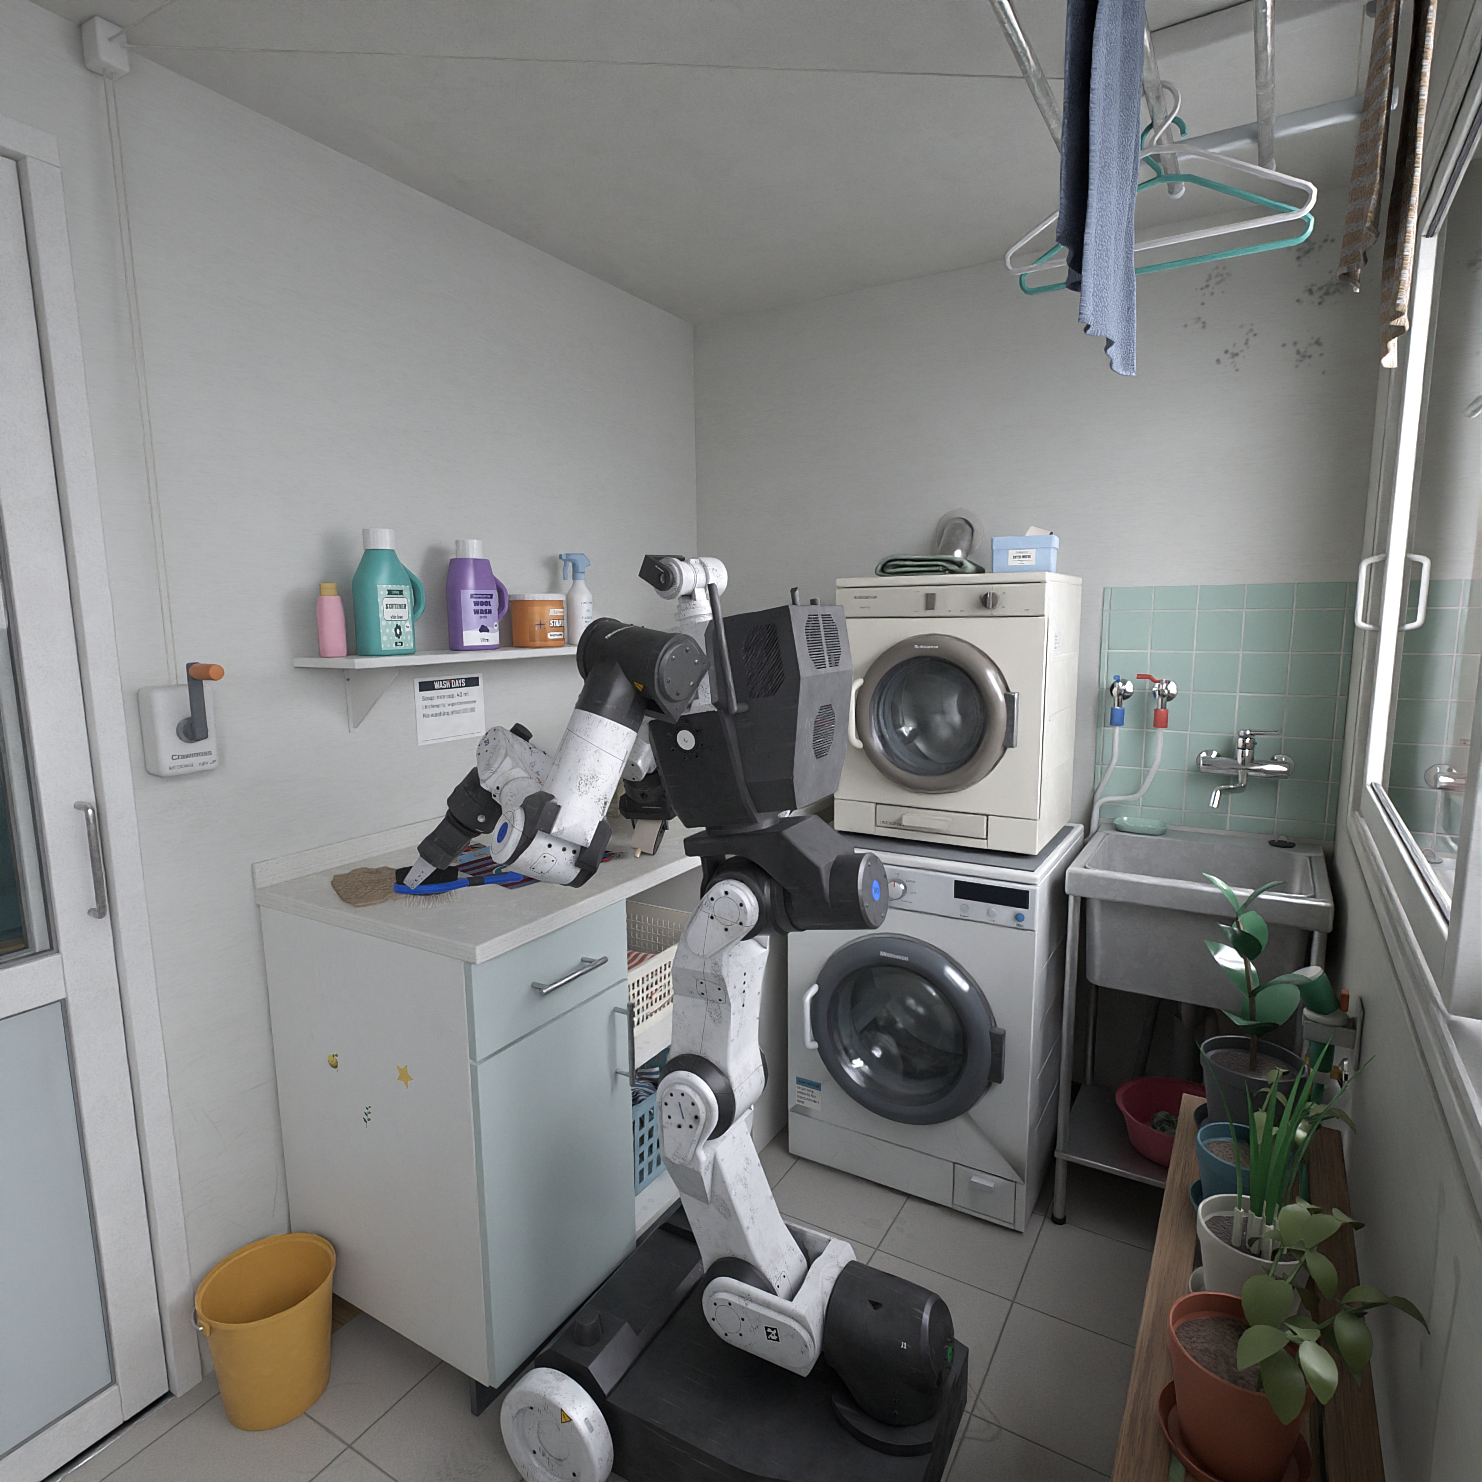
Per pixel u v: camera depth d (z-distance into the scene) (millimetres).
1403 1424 848
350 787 1839
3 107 1275
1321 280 1950
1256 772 2073
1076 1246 1974
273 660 1678
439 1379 1648
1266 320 2011
